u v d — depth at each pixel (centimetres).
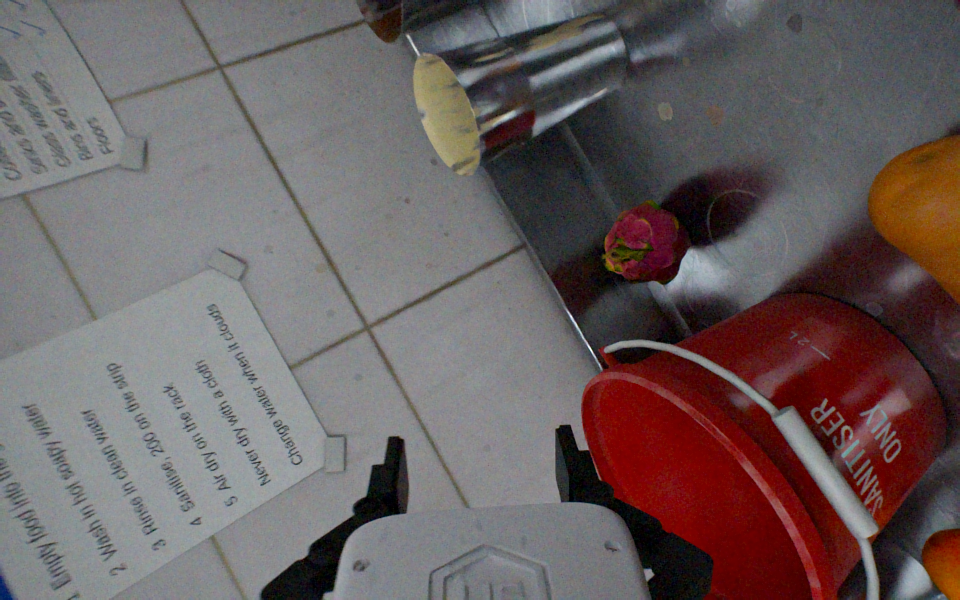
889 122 39.6
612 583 19.0
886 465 41.7
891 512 43.7
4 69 56.0
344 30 66.7
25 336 51.9
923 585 54.1
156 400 53.3
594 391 52.9
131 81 59.0
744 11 44.2
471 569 19.6
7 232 53.3
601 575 19.3
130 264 55.3
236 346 56.2
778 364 43.2
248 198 59.7
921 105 37.8
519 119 50.7
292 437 55.8
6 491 49.1
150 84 59.4
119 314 54.1
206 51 61.7
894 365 44.5
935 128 37.7
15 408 50.5
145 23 60.6
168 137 58.8
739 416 39.8
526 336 64.8
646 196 62.2
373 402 58.7
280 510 54.3
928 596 53.9
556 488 62.0
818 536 36.9
